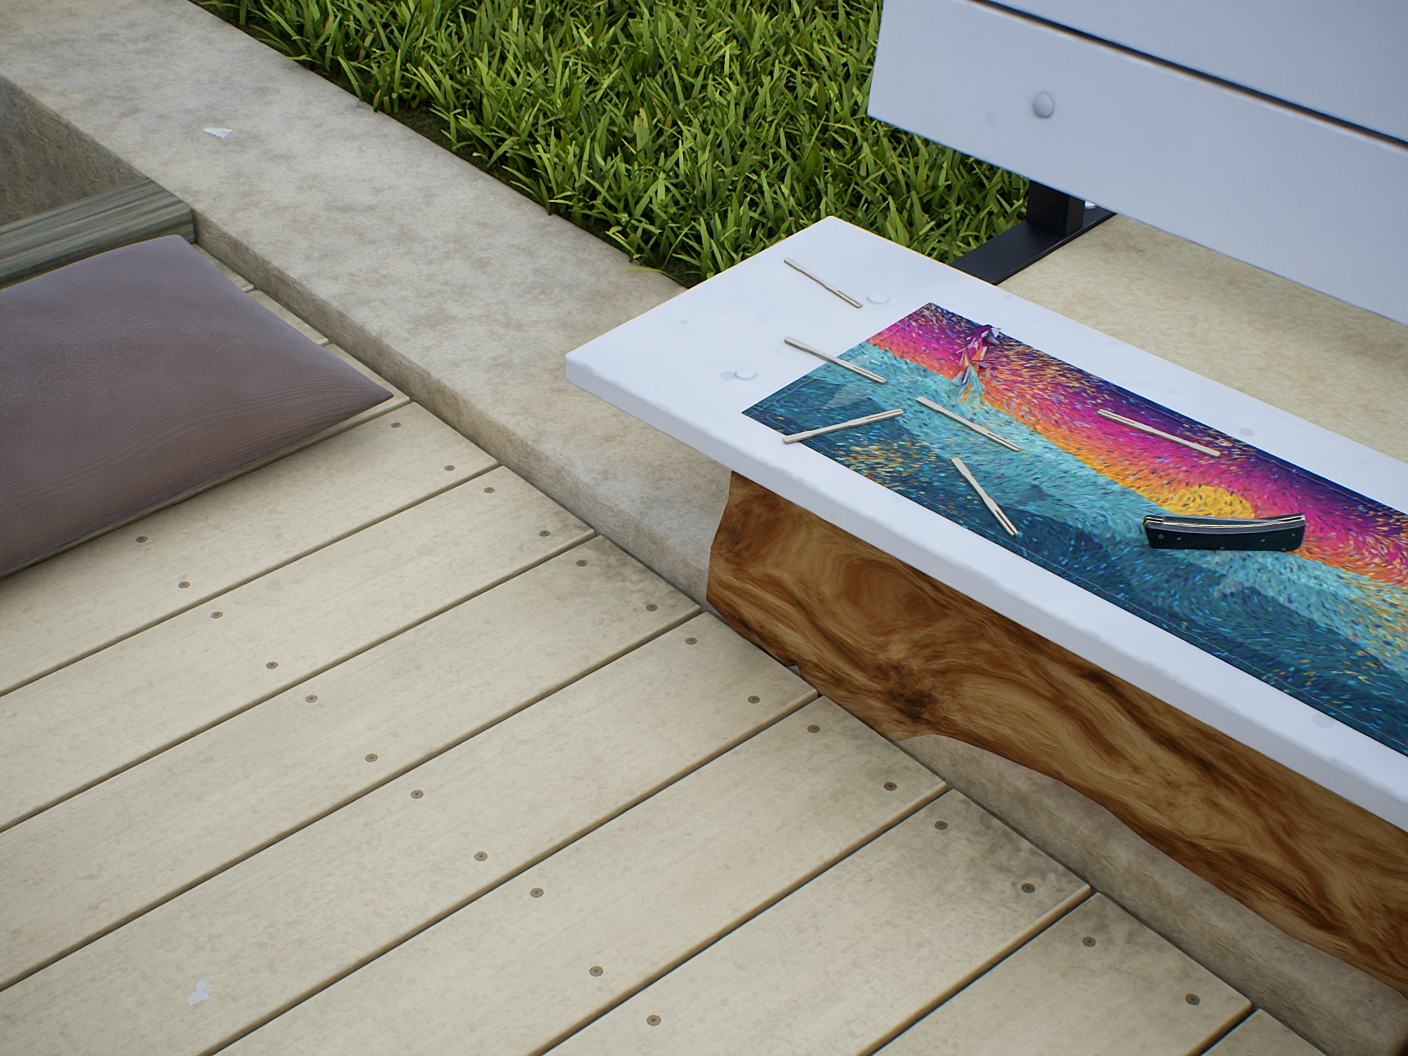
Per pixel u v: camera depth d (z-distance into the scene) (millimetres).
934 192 2058
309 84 2403
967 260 1694
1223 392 1494
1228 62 1538
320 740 1574
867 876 1462
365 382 1868
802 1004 1370
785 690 1619
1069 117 1644
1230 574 1323
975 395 1478
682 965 1398
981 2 1678
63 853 1480
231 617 1691
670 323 1569
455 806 1517
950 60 1705
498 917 1431
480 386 1891
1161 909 1416
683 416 1470
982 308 1587
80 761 1555
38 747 1567
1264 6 1506
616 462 1795
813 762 1555
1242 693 1234
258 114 2341
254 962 1399
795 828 1500
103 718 1593
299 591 1718
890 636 1519
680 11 2408
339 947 1410
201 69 2437
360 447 1884
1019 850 1482
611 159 2212
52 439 1742
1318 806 1294
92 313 1876
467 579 1730
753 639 1659
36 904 1441
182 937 1417
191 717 1594
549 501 1818
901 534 1362
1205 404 1481
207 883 1457
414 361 1931
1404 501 1388
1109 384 1500
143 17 2558
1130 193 1627
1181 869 1415
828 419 1464
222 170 2235
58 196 2435
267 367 1842
